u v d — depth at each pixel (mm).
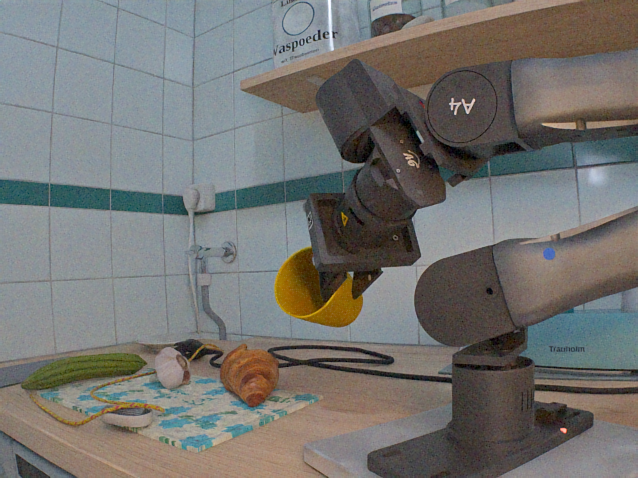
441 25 653
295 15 848
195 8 1248
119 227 1045
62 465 420
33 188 872
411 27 680
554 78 283
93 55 987
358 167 958
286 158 1067
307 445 370
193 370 751
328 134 1005
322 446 366
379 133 367
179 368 609
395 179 355
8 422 500
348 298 536
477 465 286
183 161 1211
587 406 450
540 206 772
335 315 535
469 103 327
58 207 920
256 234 1116
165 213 1158
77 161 958
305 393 580
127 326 1048
